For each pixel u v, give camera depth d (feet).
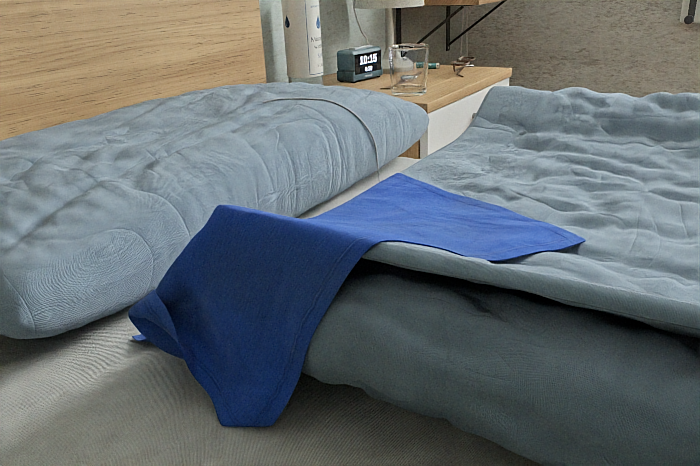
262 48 4.214
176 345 1.618
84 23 3.100
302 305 1.347
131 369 1.728
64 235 1.749
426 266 1.204
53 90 3.024
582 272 1.388
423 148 3.981
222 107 2.812
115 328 1.943
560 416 1.068
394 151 3.163
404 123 3.198
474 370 1.157
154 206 1.941
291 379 1.408
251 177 2.276
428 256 1.202
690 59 6.222
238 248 1.441
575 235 1.576
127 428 1.517
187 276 1.523
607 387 1.032
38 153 2.237
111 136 2.457
